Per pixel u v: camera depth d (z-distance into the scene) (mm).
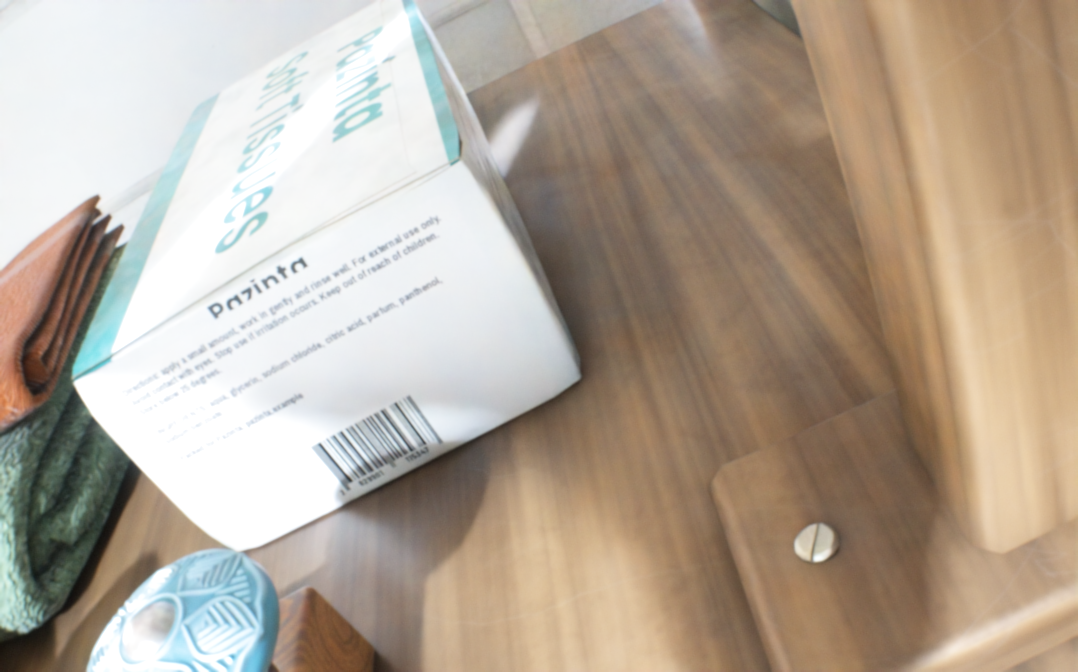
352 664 178
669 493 191
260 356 207
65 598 253
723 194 272
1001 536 125
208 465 220
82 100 609
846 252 225
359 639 185
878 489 148
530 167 347
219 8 594
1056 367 106
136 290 227
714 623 161
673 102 338
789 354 207
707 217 266
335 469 228
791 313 217
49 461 273
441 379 221
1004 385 107
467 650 181
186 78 617
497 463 223
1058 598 119
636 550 183
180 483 221
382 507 229
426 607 196
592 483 203
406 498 228
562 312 261
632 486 197
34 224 654
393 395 220
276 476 226
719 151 294
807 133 278
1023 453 115
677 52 374
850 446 158
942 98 83
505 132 387
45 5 566
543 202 320
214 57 612
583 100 377
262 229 215
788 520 152
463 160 195
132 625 144
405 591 202
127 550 266
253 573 154
